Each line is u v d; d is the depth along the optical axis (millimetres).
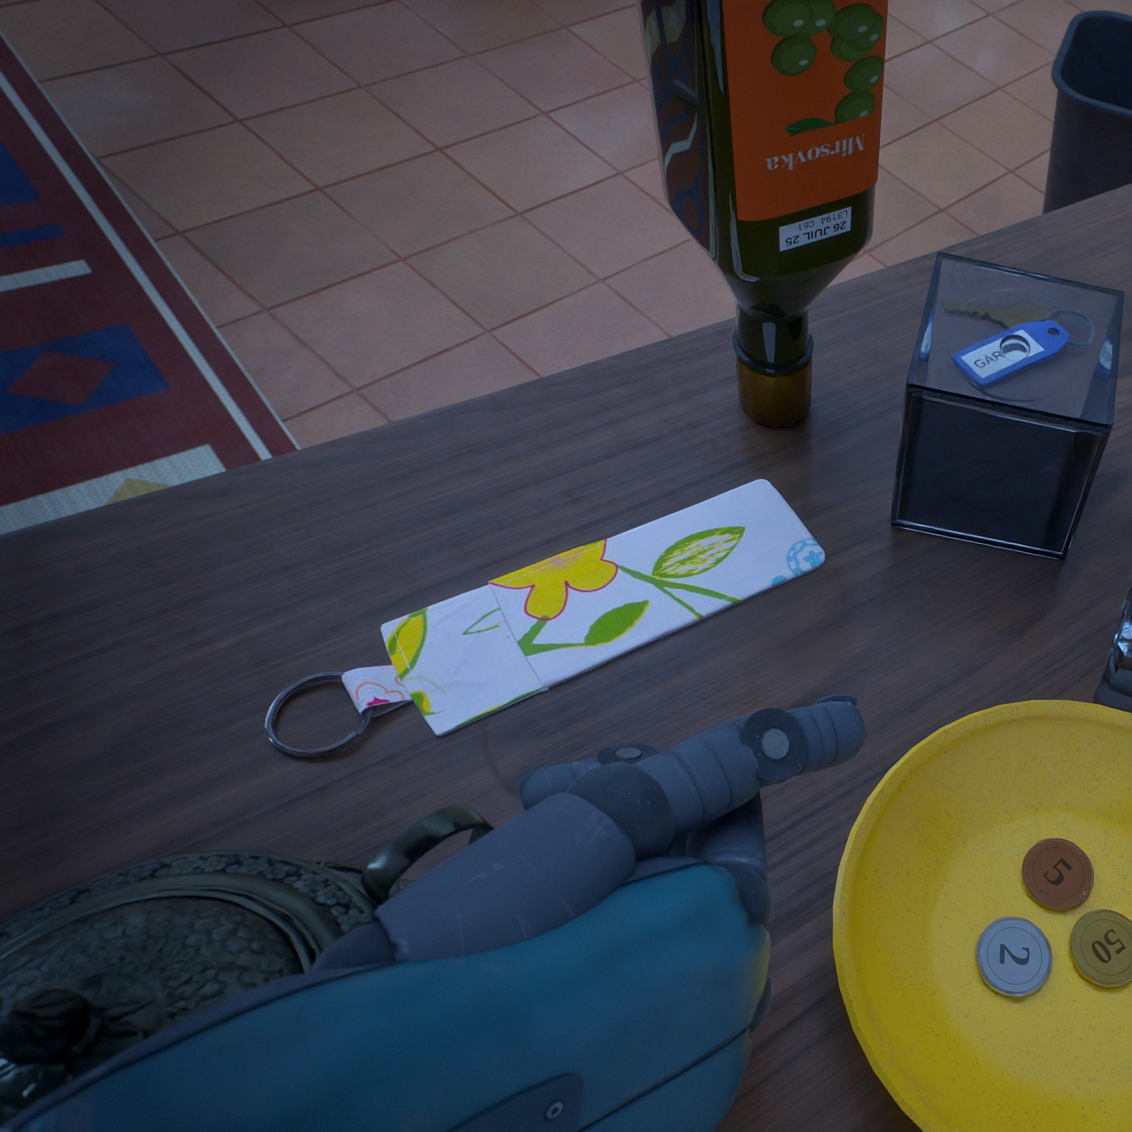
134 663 345
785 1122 297
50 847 311
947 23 2277
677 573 391
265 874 227
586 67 1975
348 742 336
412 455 407
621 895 187
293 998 153
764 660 380
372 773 335
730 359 463
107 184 1602
